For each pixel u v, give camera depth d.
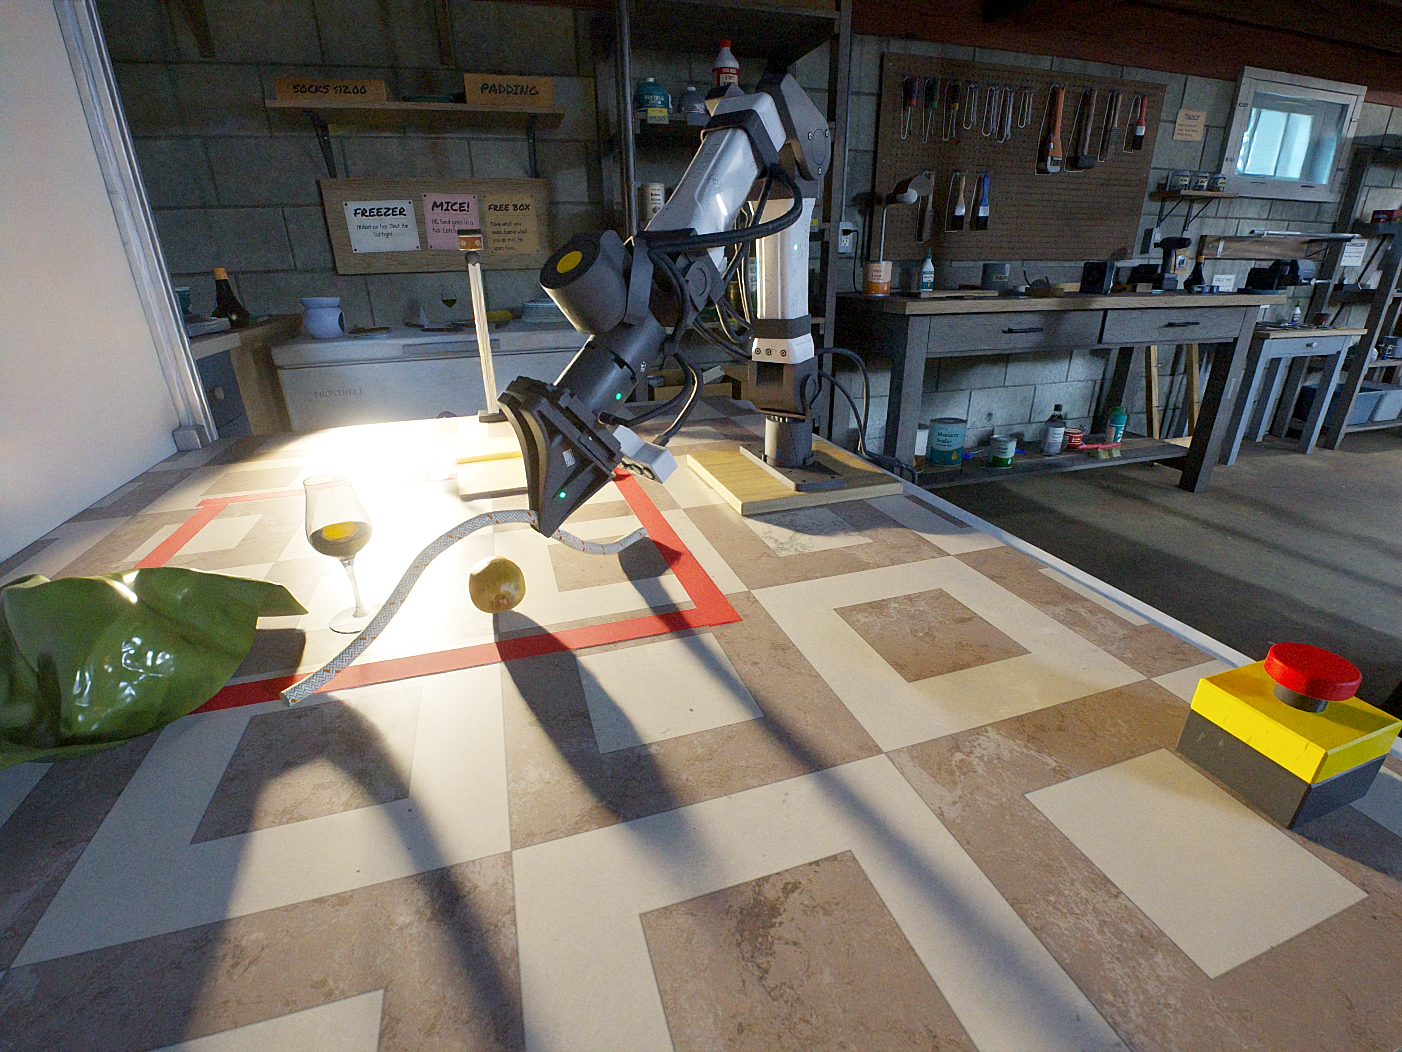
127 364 0.952
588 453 0.536
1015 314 2.293
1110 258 3.055
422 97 1.878
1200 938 0.274
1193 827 0.329
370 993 0.260
